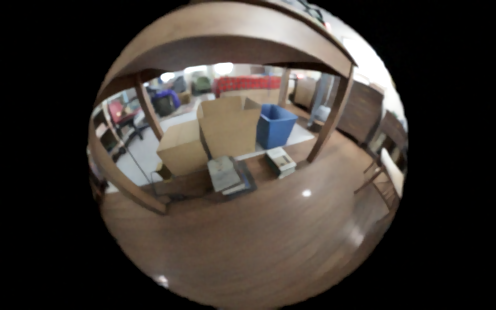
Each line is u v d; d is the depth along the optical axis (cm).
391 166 27.8
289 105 202.2
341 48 14.9
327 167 69.9
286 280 19.7
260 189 58.9
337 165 70.9
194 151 57.1
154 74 36.9
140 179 56.4
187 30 7.8
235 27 10.4
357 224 31.1
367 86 53.2
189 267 23.1
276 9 7.3
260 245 35.2
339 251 23.6
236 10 7.1
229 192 48.8
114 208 28.3
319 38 13.9
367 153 82.3
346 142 99.3
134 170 62.3
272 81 160.8
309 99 159.2
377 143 64.3
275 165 65.3
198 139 53.3
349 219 36.0
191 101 247.6
